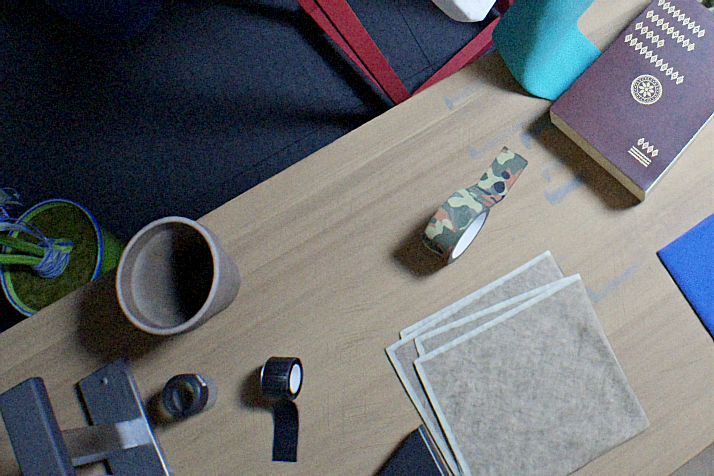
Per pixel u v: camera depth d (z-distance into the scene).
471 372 0.651
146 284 0.616
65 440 0.500
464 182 0.745
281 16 1.799
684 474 0.599
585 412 0.639
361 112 1.692
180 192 1.577
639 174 0.702
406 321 0.677
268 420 0.625
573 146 0.768
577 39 0.824
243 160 1.622
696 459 0.621
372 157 0.752
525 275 0.699
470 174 0.749
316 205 0.725
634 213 0.738
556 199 0.740
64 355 0.634
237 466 0.603
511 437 0.625
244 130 1.656
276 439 0.616
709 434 0.641
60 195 1.550
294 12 1.806
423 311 0.683
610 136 0.723
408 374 0.651
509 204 0.736
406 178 0.744
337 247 0.707
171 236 0.634
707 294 0.699
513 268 0.707
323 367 0.652
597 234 0.726
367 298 0.685
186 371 0.640
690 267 0.711
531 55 0.738
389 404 0.641
